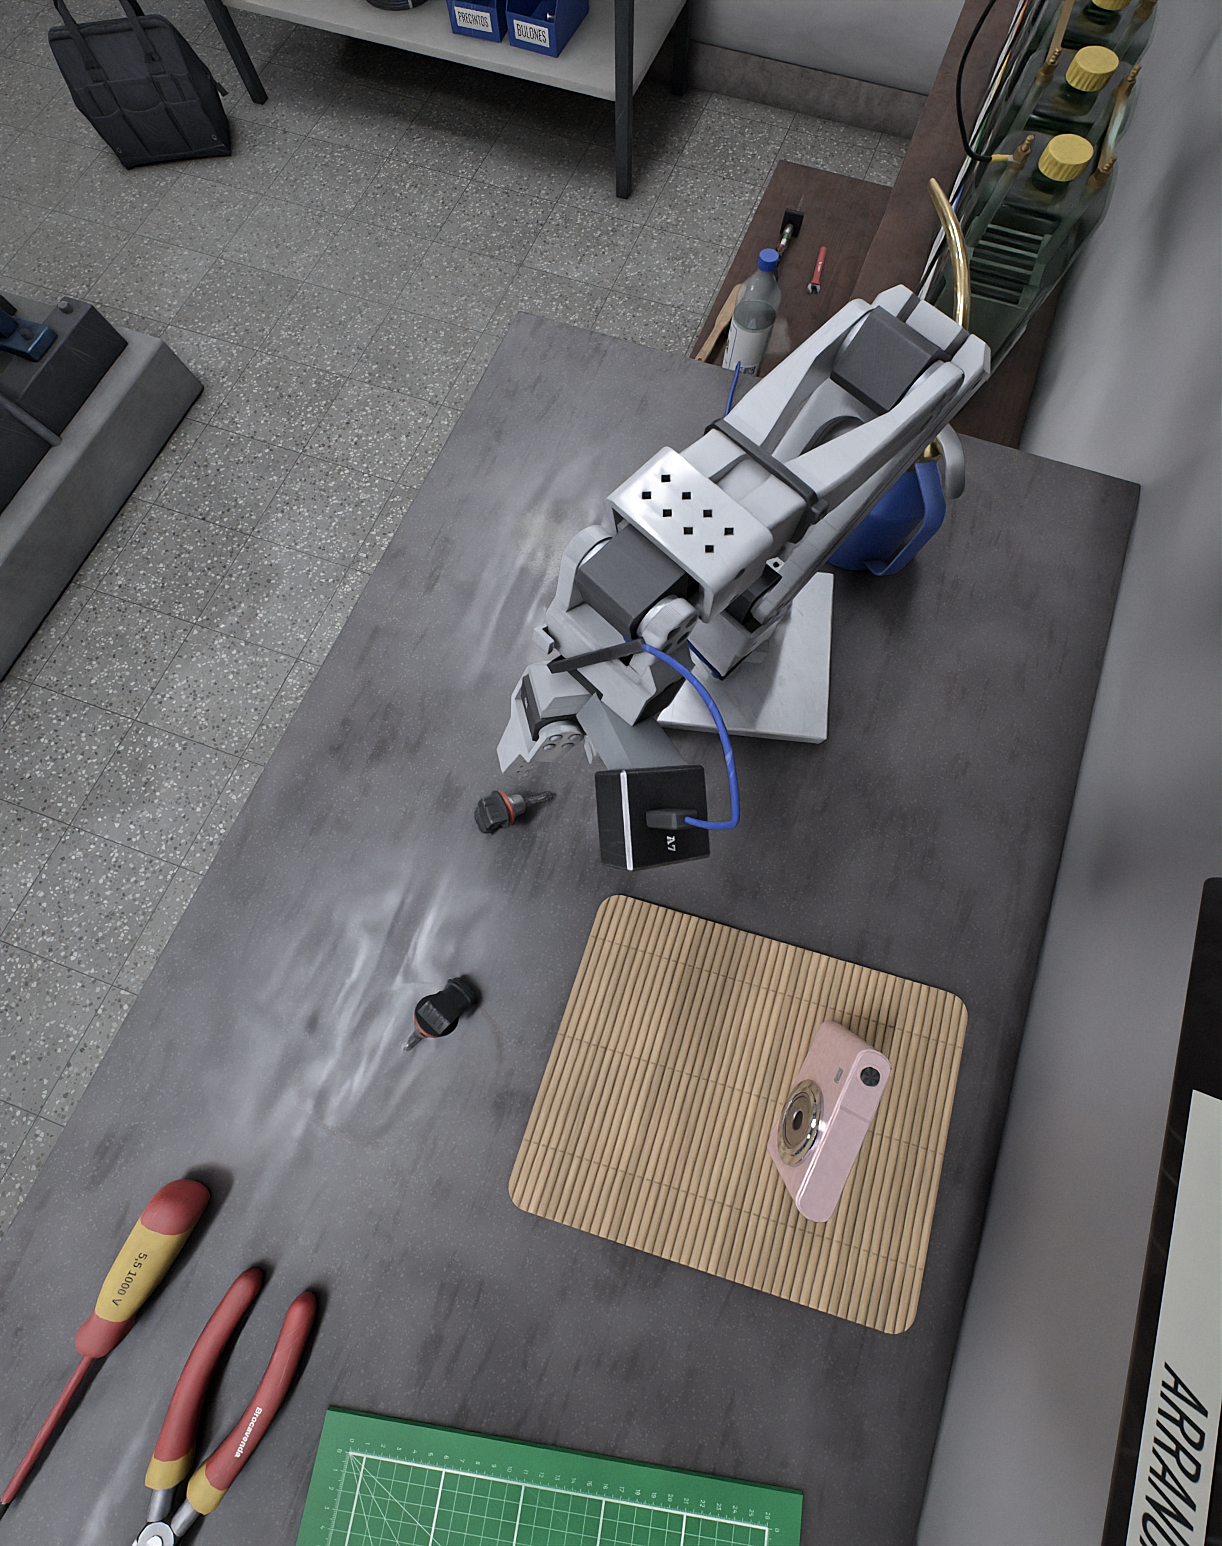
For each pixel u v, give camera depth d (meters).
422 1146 0.363
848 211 1.280
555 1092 0.367
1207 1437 0.128
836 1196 0.299
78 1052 1.149
